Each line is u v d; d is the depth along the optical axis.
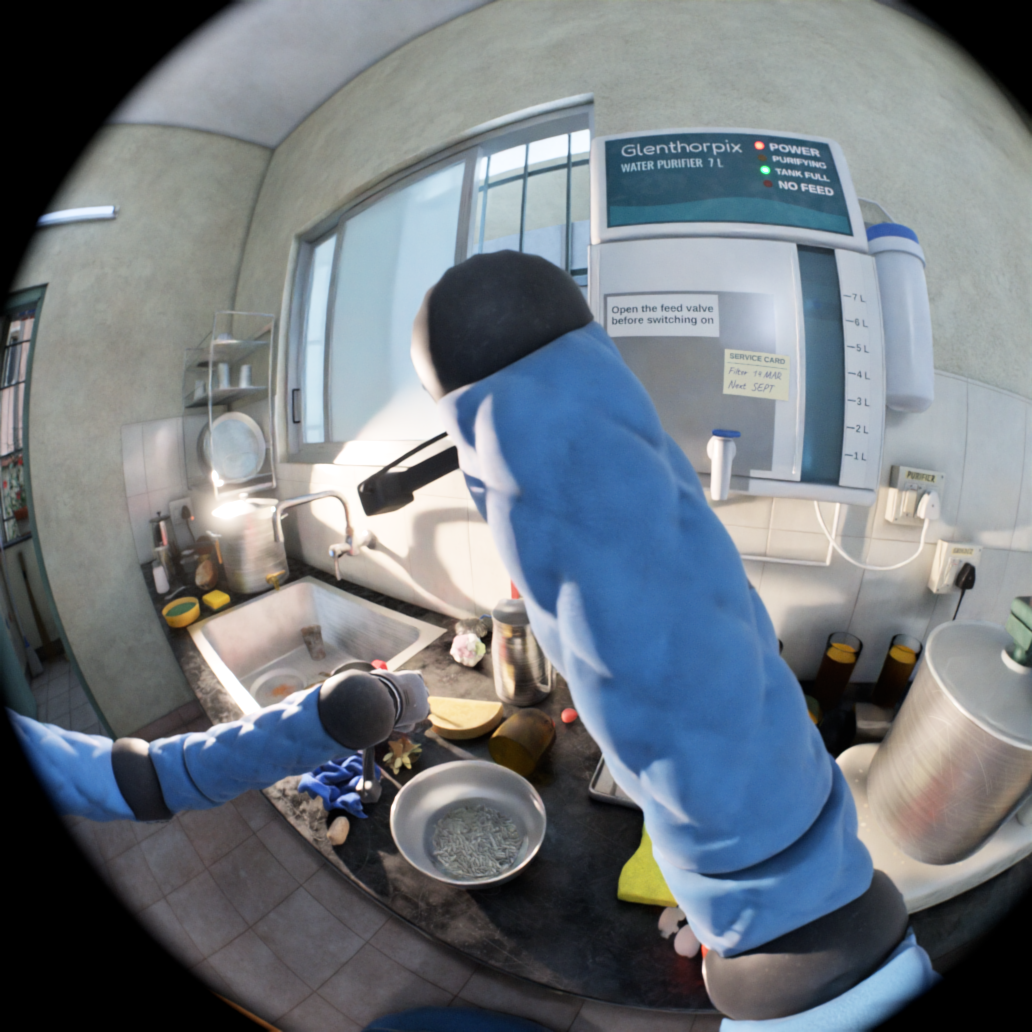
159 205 0.484
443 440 0.837
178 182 0.510
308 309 1.025
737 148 0.289
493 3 0.417
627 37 0.395
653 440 0.102
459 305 0.103
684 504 0.096
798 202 0.285
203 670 0.476
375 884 0.223
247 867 0.454
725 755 0.075
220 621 0.681
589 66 0.459
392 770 0.406
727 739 0.077
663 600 0.085
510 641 0.555
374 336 0.876
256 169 0.901
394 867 0.254
